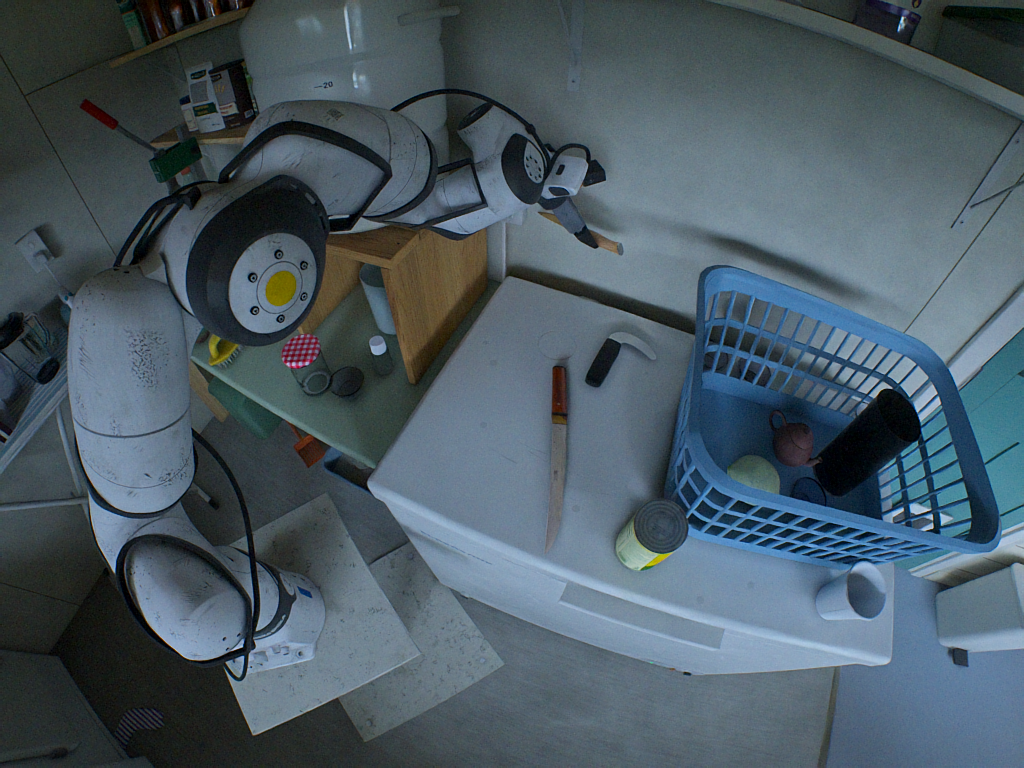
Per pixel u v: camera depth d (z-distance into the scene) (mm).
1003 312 452
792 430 602
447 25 626
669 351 804
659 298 907
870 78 384
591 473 648
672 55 524
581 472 650
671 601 512
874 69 372
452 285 882
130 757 758
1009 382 523
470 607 1255
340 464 1543
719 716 950
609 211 808
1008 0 215
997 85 201
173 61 891
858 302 651
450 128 809
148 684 938
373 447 790
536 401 735
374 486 638
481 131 526
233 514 1422
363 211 352
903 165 438
